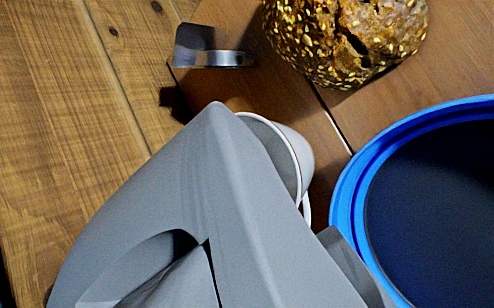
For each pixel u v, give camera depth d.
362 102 0.209
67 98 0.272
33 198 0.220
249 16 0.263
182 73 0.347
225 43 0.290
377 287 0.097
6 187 0.213
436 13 0.170
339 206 0.214
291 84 0.247
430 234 0.191
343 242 0.124
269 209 0.062
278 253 0.052
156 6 0.410
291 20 0.190
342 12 0.168
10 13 0.275
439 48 0.172
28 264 0.201
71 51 0.296
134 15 0.375
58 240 0.218
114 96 0.303
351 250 0.118
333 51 0.181
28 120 0.243
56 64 0.280
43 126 0.248
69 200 0.235
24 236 0.207
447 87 0.173
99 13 0.341
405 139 0.183
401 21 0.166
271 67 0.258
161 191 0.078
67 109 0.267
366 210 0.221
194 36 0.260
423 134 0.184
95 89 0.293
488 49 0.158
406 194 0.197
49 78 0.270
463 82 0.168
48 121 0.252
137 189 0.092
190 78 0.339
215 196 0.061
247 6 0.262
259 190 0.064
